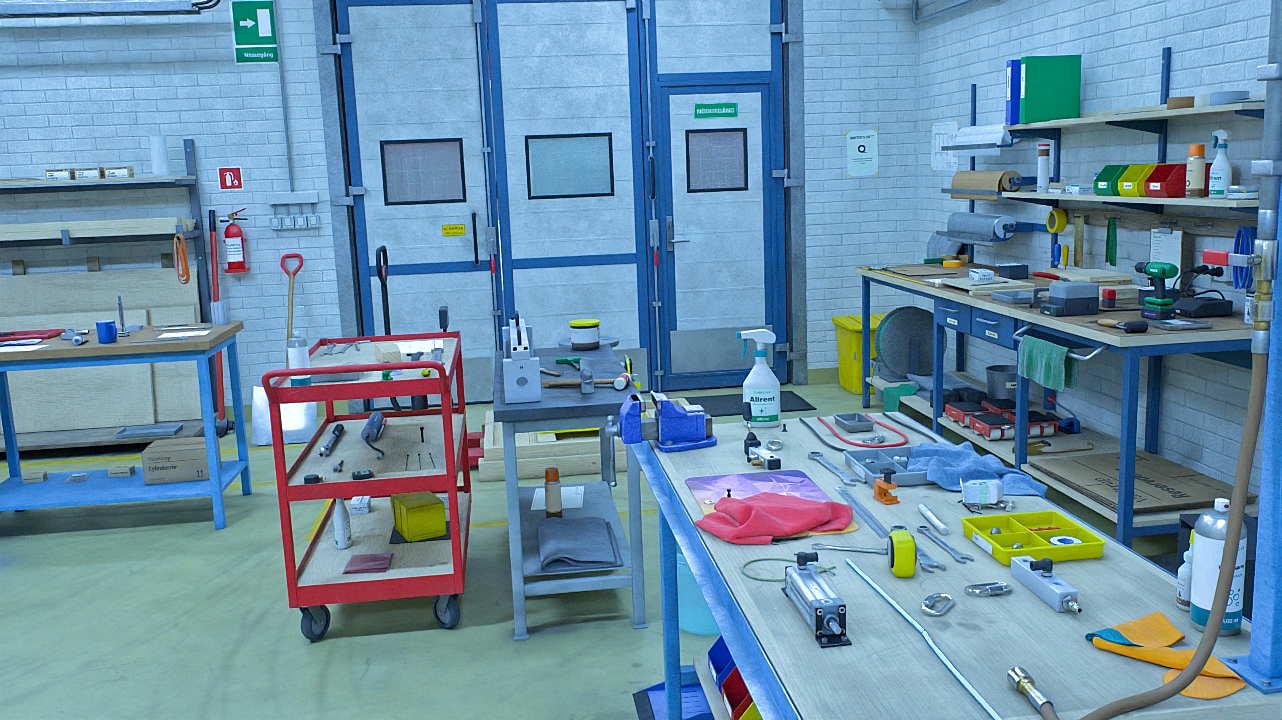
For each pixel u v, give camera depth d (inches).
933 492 86.00
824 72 284.21
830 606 60.21
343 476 144.91
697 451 101.15
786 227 293.33
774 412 108.92
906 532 69.33
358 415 178.73
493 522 190.49
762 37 280.83
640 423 101.74
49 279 264.26
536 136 277.47
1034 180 226.15
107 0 259.07
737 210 287.66
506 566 168.97
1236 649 57.22
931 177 283.03
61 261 267.69
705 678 109.36
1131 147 192.79
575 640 141.37
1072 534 73.72
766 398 108.46
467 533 163.05
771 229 289.64
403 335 177.47
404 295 280.14
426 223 277.78
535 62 274.53
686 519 83.36
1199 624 59.26
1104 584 66.46
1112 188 179.82
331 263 276.17
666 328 290.10
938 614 62.68
